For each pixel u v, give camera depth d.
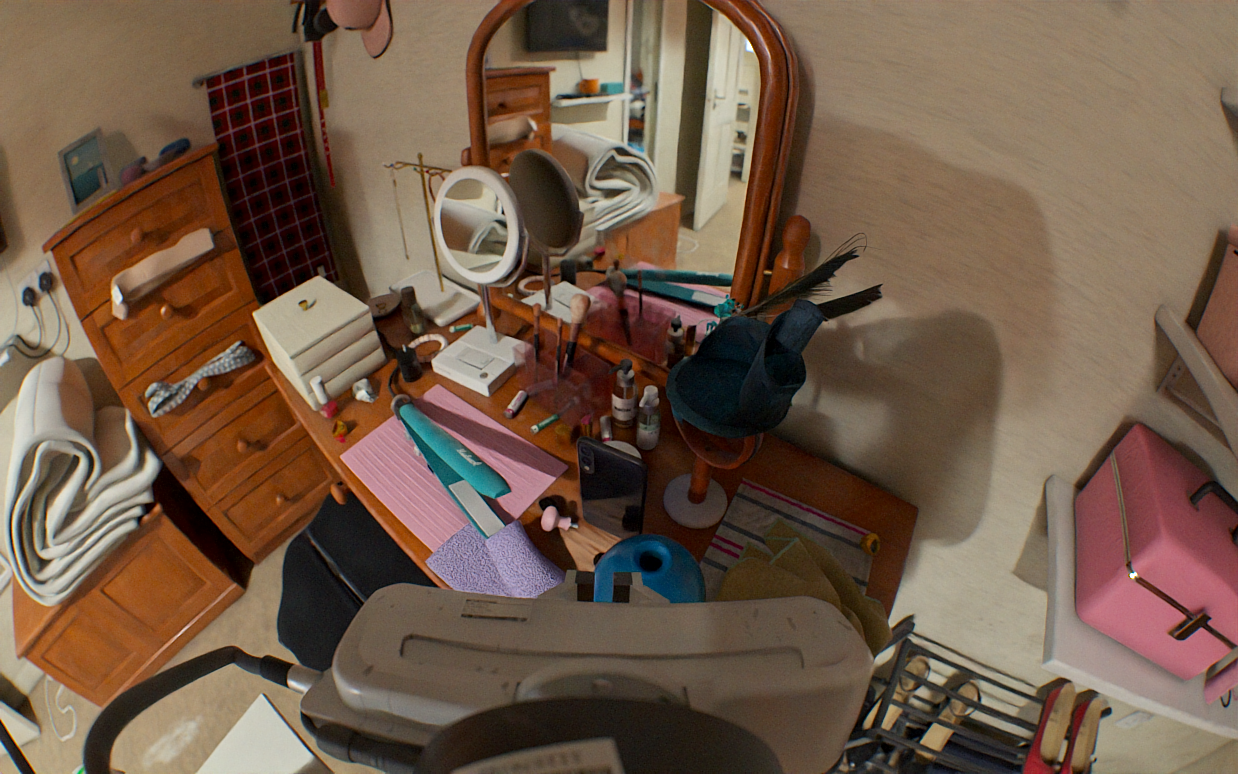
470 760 0.064
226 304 0.807
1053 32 0.194
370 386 0.669
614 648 0.144
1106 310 0.288
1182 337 0.190
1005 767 0.545
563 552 0.492
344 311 0.646
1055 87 0.225
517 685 0.121
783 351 0.367
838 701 0.109
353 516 0.789
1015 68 0.243
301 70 0.961
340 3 0.563
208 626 0.893
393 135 0.852
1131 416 0.301
